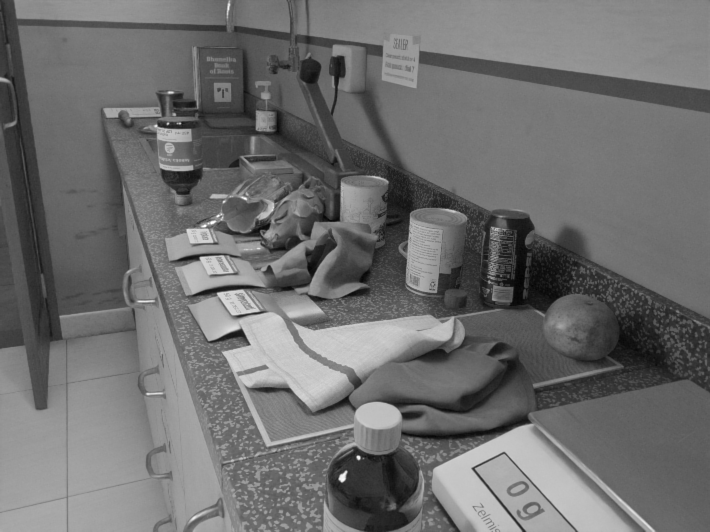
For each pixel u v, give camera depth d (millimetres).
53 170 2294
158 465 1700
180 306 791
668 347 686
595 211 791
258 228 1049
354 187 978
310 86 1239
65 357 2396
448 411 582
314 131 1648
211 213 1156
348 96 1468
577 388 650
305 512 473
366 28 1341
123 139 1760
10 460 1848
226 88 2254
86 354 2422
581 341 671
